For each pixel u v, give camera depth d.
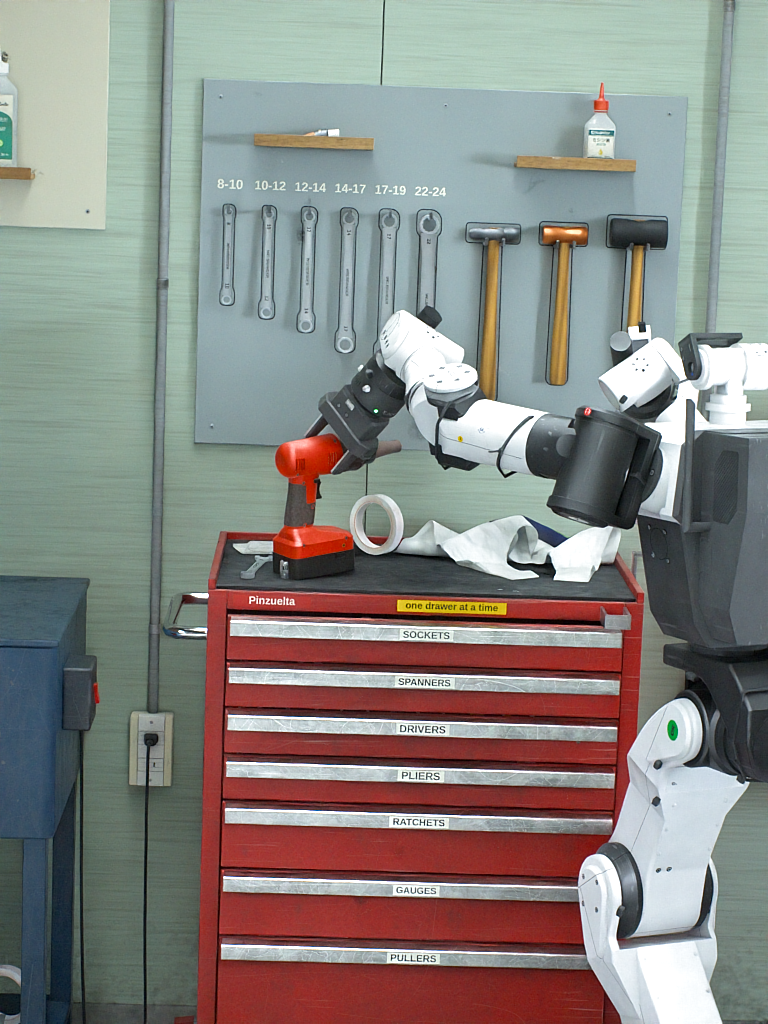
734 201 4.272
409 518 4.347
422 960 3.927
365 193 4.243
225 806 3.916
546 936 3.961
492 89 4.221
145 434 4.313
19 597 4.066
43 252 4.260
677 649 3.550
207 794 3.931
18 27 4.187
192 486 4.330
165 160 4.214
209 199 4.239
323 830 3.926
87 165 4.226
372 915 3.950
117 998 4.474
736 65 4.235
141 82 4.218
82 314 4.278
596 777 3.886
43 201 4.234
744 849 4.456
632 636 3.905
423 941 3.966
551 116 4.230
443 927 3.955
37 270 4.265
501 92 4.221
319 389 4.295
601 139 4.191
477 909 3.952
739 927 4.479
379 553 4.189
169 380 4.299
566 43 4.223
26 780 3.795
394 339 3.771
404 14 4.210
